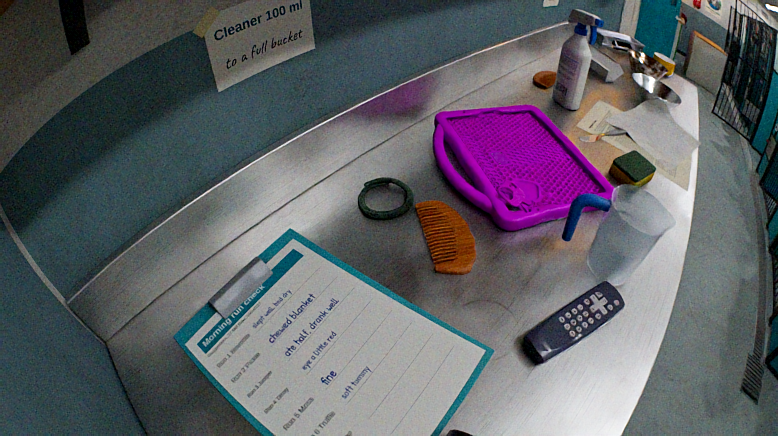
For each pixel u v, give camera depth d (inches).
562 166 23.64
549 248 19.24
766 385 35.99
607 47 47.18
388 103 23.91
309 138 20.32
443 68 26.34
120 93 10.94
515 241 19.60
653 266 18.13
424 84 25.70
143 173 13.83
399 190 22.34
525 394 13.83
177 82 13.02
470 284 17.77
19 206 8.13
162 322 15.78
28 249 9.19
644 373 13.77
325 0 16.45
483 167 23.44
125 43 9.86
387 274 18.20
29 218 8.89
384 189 22.40
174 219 15.71
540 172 23.39
